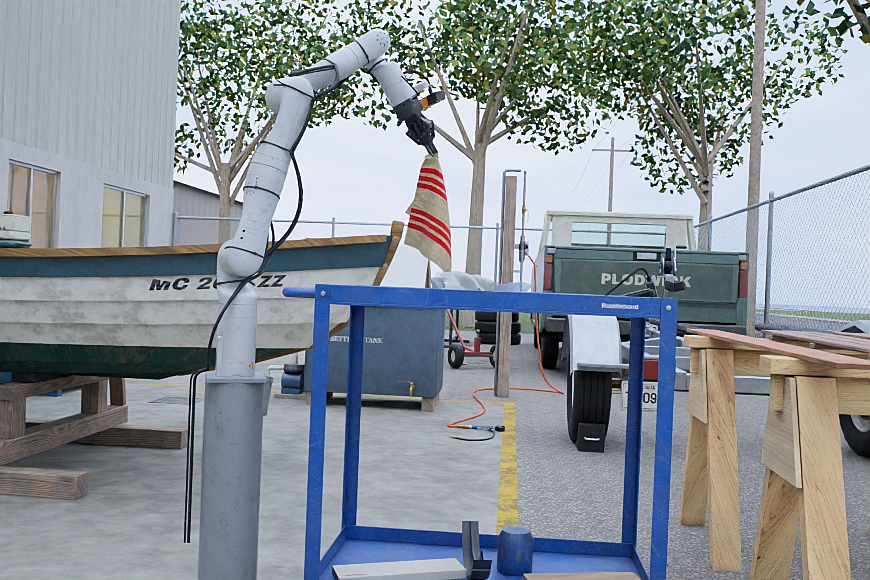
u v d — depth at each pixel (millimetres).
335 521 2973
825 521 1821
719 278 7810
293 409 5517
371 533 2332
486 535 2304
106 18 11442
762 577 2173
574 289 7929
